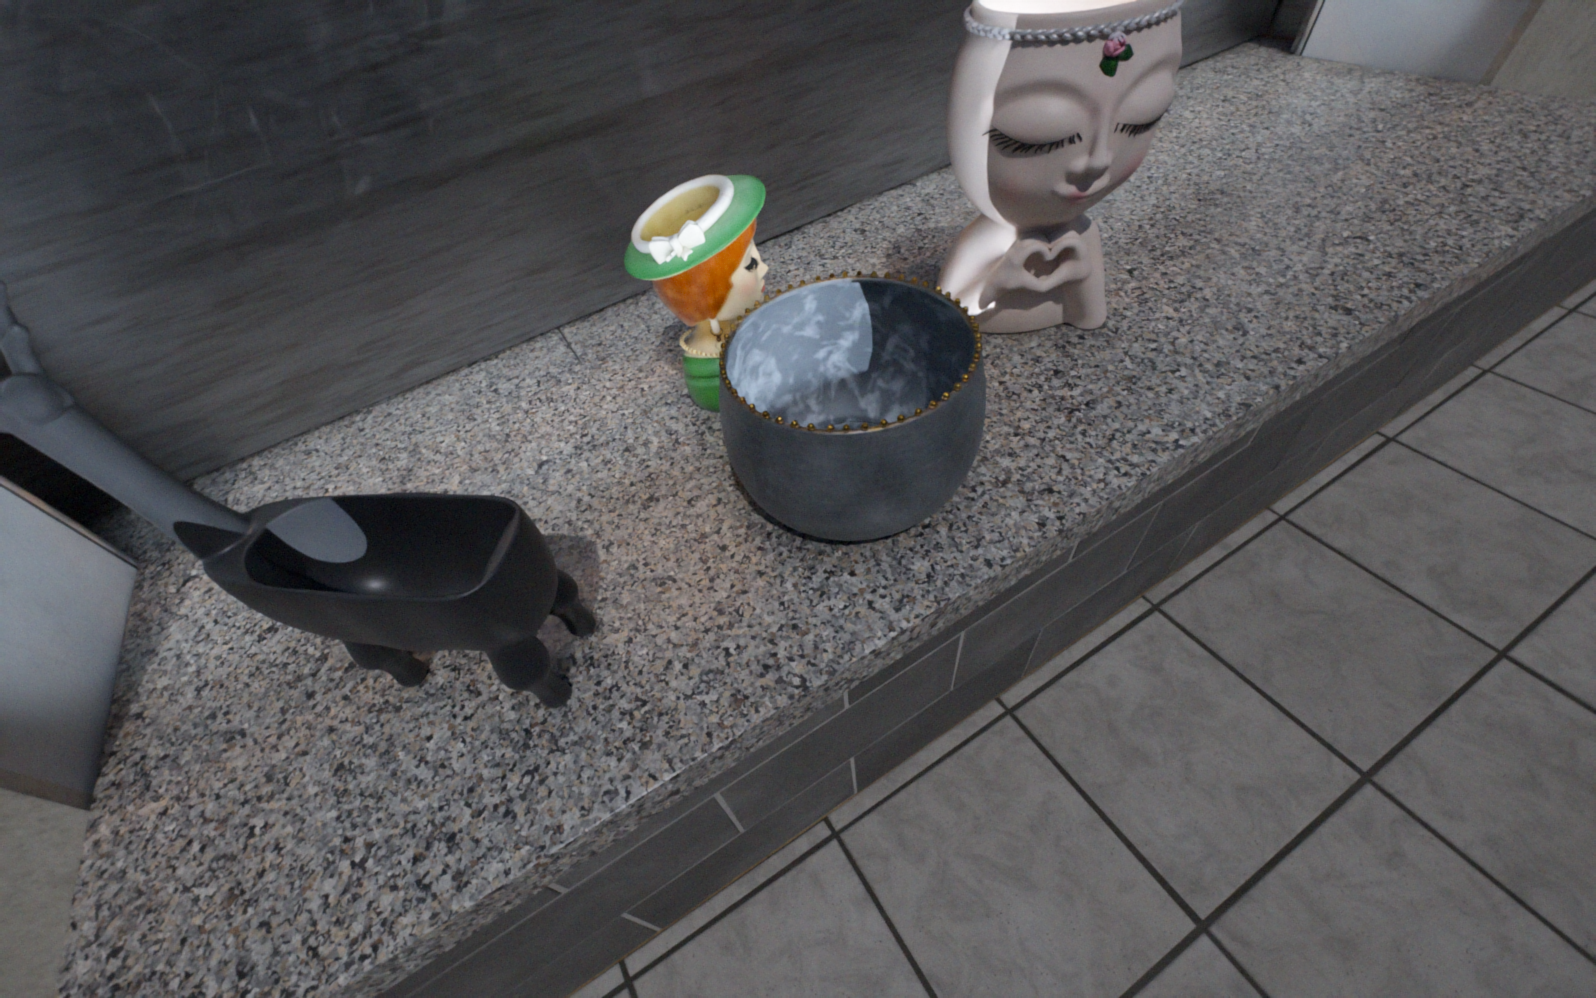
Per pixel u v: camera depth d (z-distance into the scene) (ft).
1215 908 3.142
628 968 3.306
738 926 3.361
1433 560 4.176
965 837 3.491
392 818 0.979
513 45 1.377
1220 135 2.108
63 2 1.042
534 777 0.991
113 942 0.915
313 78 1.249
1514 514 4.314
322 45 1.227
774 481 1.045
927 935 3.225
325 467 1.596
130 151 1.185
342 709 1.119
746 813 2.887
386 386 1.720
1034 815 3.517
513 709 1.073
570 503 1.381
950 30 1.914
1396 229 1.628
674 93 1.630
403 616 0.826
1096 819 3.464
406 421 1.679
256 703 1.152
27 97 1.084
